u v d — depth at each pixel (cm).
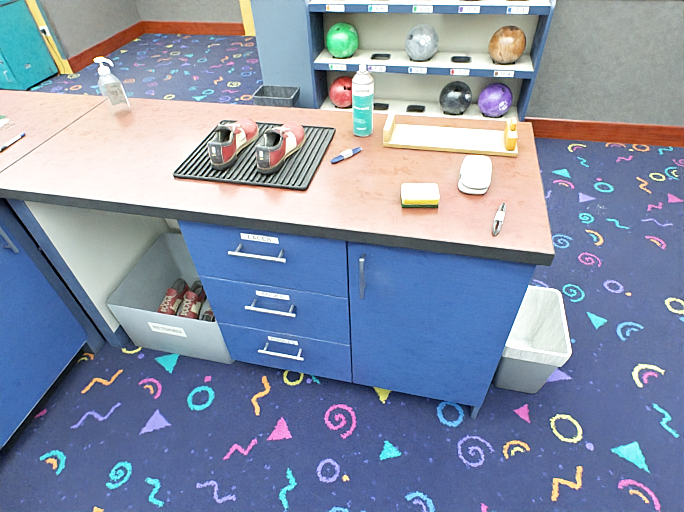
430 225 105.3
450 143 130.4
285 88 323.0
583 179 270.0
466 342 128.2
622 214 243.5
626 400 163.7
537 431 156.8
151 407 171.0
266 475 150.1
